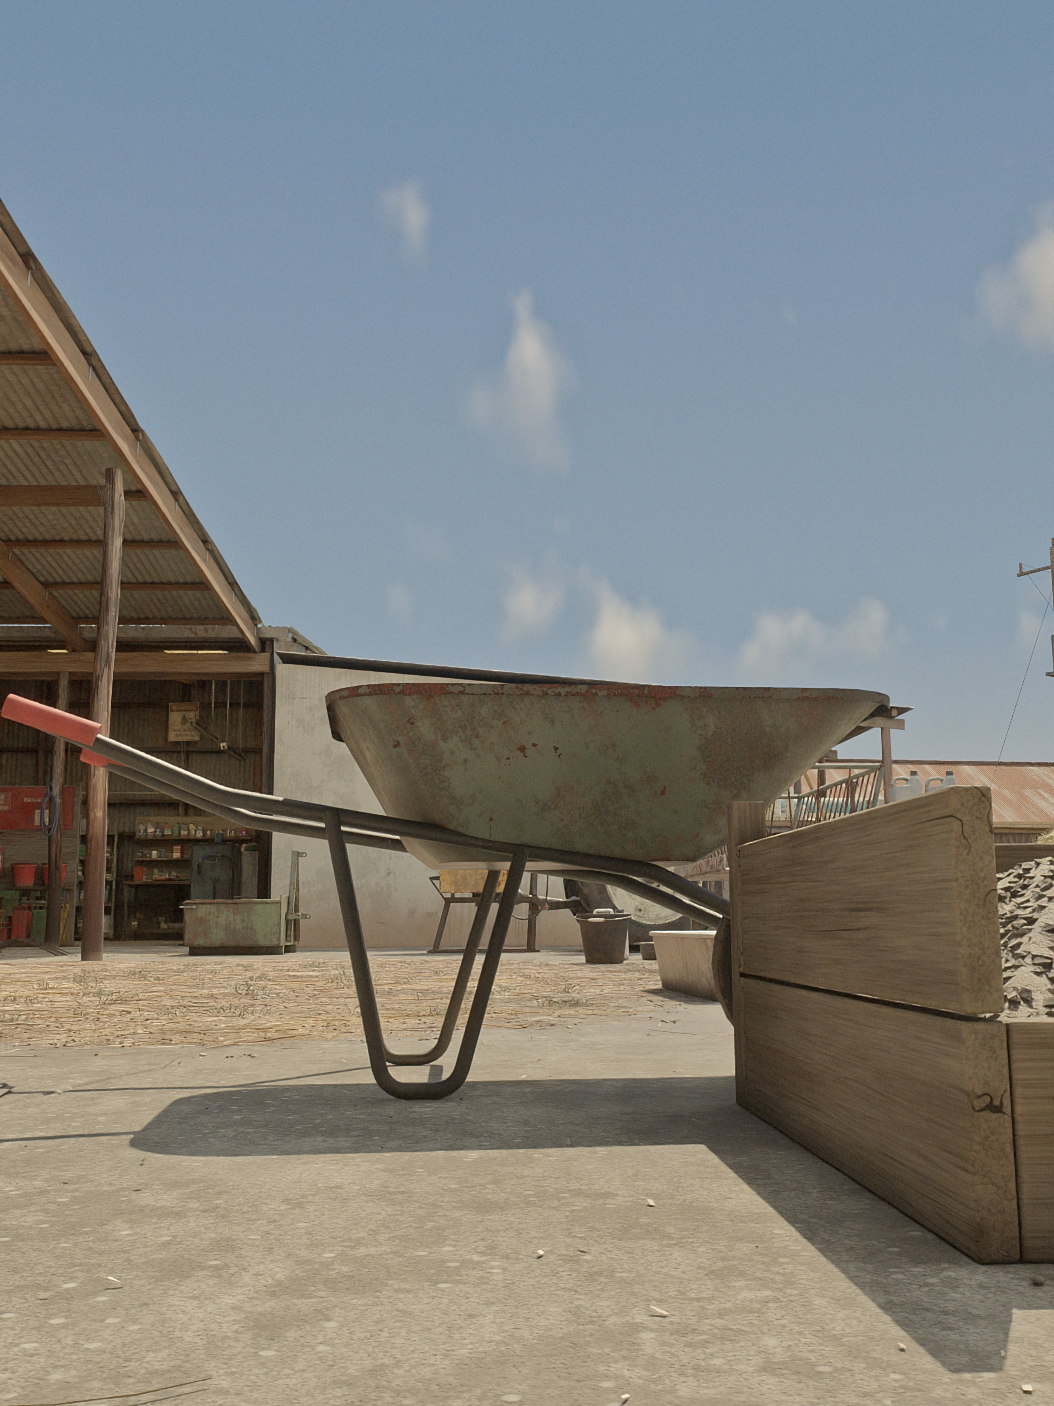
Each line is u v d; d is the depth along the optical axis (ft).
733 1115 5.555
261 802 6.241
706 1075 6.997
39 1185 4.159
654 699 6.388
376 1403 2.253
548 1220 3.625
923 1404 2.232
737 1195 3.939
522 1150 4.738
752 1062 5.568
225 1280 3.037
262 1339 2.604
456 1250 3.301
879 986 3.865
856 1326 2.663
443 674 46.325
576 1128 5.234
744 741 6.488
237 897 51.584
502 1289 2.948
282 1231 3.516
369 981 6.177
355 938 6.187
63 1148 4.844
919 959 3.526
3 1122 5.492
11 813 49.946
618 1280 3.015
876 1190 3.890
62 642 50.707
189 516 36.687
